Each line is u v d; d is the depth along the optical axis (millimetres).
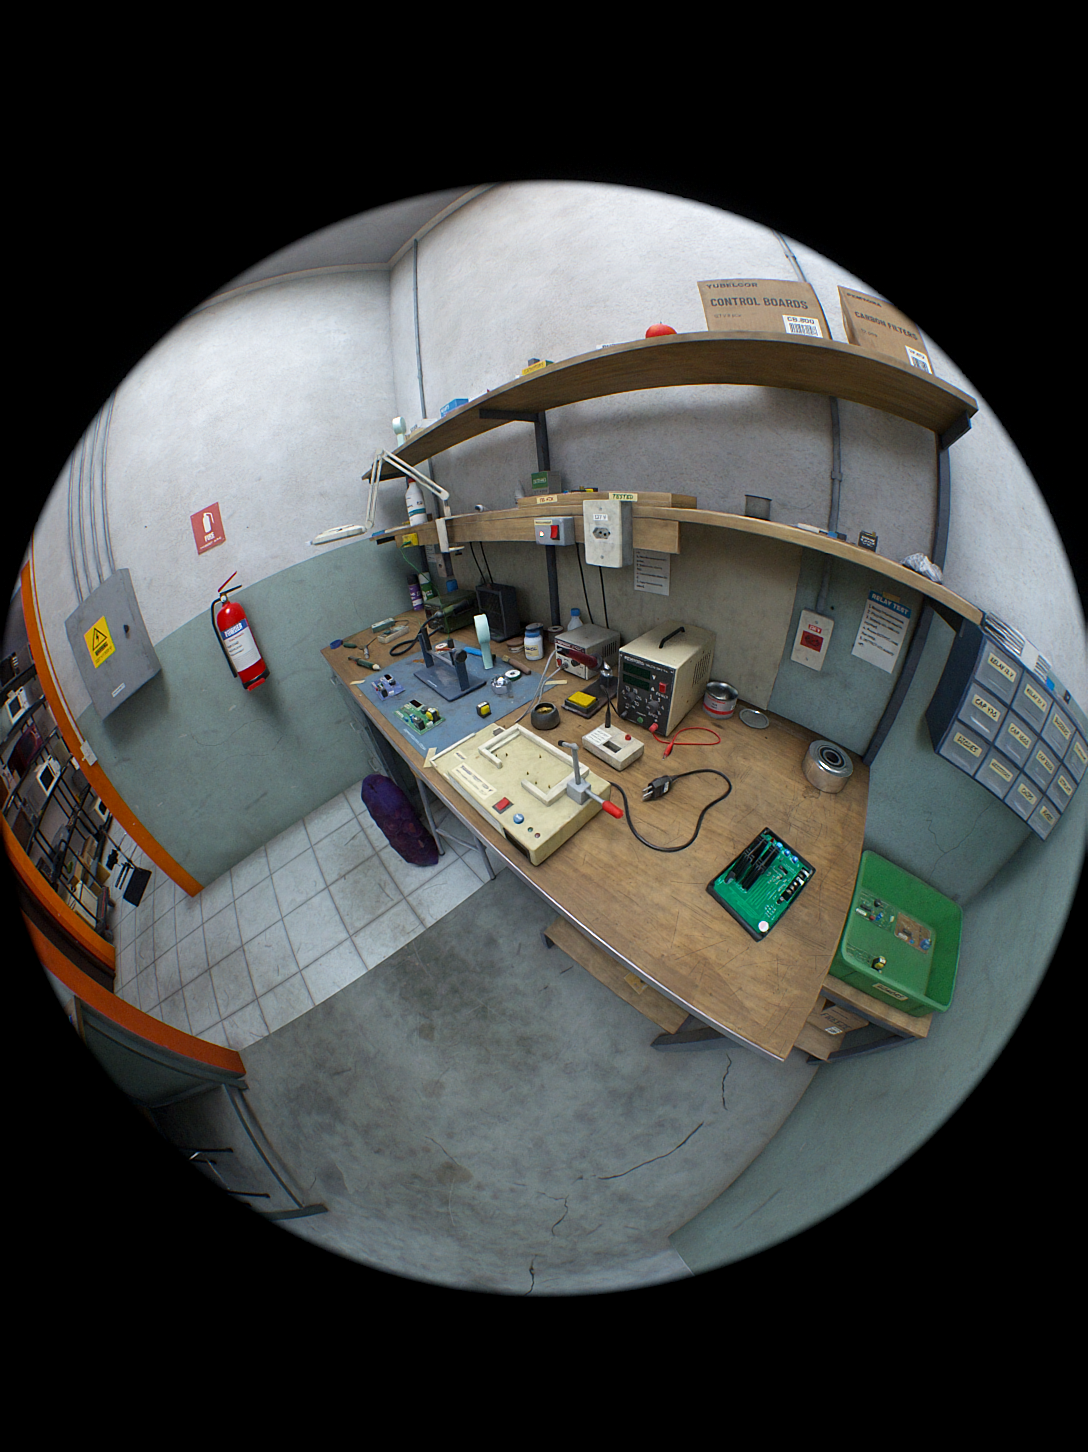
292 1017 804
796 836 456
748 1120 457
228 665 1099
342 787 1833
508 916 1236
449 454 1033
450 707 839
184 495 568
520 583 1154
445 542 829
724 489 533
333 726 1657
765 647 654
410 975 1035
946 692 308
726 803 534
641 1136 516
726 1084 603
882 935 441
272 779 1467
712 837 487
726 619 696
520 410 633
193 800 1107
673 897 420
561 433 703
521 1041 844
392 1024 869
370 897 1304
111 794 657
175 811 1022
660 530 458
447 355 698
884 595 389
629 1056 767
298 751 1544
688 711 733
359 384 847
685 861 462
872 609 424
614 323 376
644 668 628
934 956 308
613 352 302
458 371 732
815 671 591
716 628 727
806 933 330
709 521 393
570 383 453
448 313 533
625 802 556
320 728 1602
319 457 967
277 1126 351
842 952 390
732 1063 661
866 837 613
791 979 288
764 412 357
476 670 984
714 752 635
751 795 539
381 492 1283
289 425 761
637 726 721
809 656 557
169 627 788
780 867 409
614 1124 570
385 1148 444
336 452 1009
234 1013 718
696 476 558
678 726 709
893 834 539
